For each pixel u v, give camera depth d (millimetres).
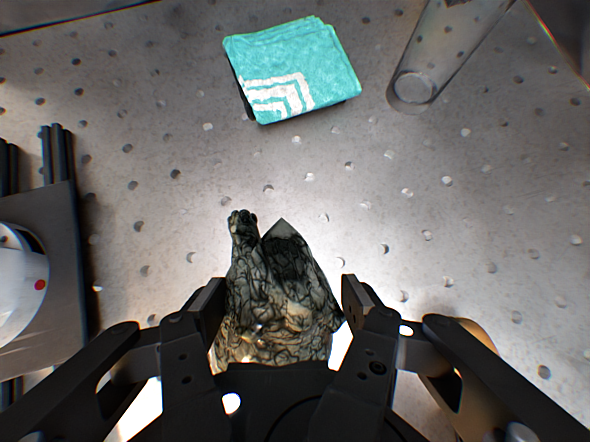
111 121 309
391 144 296
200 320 104
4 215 251
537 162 287
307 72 286
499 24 341
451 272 257
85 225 275
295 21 319
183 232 271
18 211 252
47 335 222
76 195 282
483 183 281
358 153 293
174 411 50
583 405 225
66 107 315
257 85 276
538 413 55
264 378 68
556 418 54
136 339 89
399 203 277
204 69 327
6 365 216
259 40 305
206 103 314
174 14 353
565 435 50
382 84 318
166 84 322
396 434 53
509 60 325
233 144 298
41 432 55
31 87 324
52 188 258
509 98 310
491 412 62
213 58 332
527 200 276
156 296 254
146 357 89
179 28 346
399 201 277
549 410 56
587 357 242
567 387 229
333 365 236
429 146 303
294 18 348
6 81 327
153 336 93
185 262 263
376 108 309
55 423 60
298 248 141
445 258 260
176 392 58
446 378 87
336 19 347
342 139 298
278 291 115
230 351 133
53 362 216
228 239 269
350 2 354
